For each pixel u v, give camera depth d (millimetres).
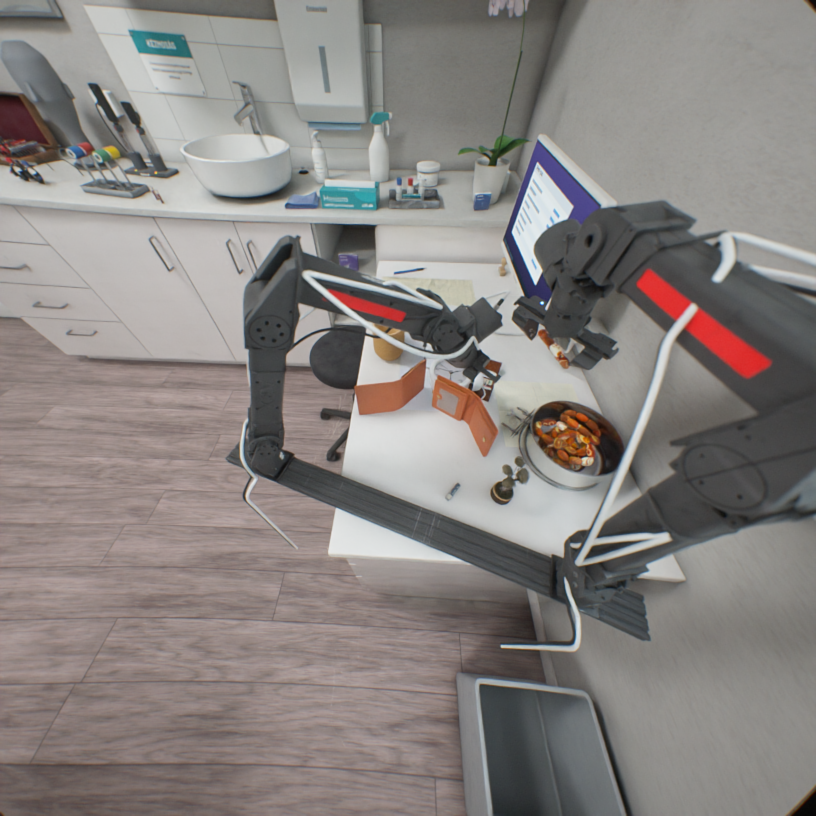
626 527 353
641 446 641
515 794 876
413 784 884
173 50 1271
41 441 1573
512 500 626
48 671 1043
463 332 524
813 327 214
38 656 1066
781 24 465
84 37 1281
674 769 582
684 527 290
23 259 1386
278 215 1154
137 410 1693
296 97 1241
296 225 1191
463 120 1365
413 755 913
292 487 627
